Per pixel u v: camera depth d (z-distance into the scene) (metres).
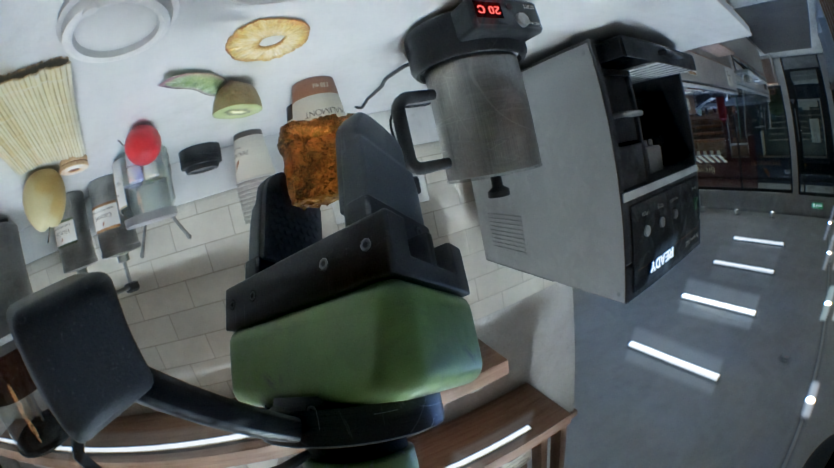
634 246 0.397
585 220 0.458
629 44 0.321
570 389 1.045
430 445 0.784
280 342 0.104
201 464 0.442
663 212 0.423
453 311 0.108
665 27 0.326
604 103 0.367
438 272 0.111
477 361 0.110
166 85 0.222
